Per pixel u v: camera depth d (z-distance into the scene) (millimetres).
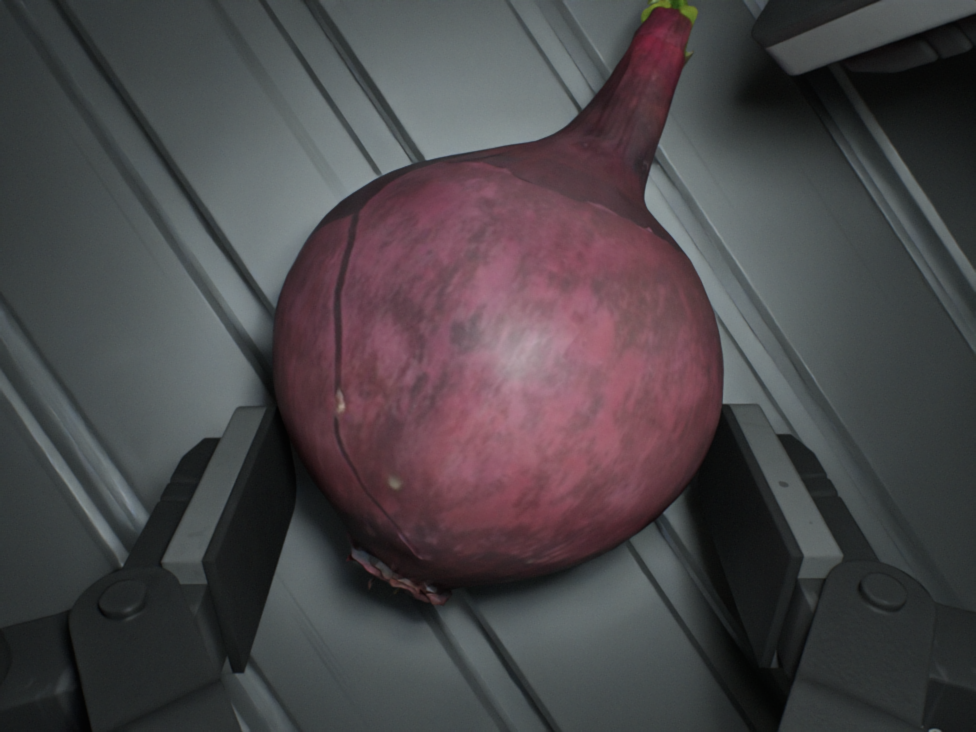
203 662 81
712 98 168
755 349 180
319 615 161
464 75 165
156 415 159
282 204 162
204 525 100
